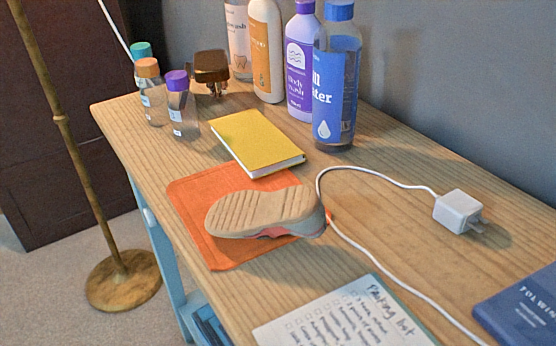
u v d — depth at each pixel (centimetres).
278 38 71.2
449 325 41.7
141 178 62.3
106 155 153.8
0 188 138.7
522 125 55.3
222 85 73.8
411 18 64.1
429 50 63.4
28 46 93.6
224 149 67.2
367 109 75.1
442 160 62.6
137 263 145.8
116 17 131.9
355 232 52.0
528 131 54.9
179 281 109.2
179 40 156.0
